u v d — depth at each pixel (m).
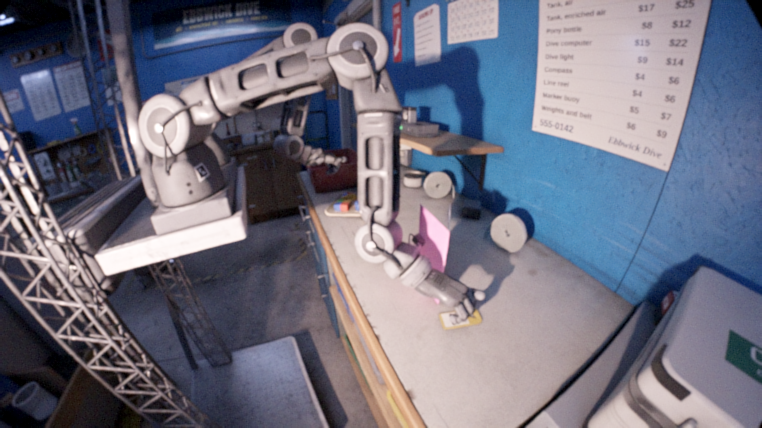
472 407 0.322
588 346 0.379
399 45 1.224
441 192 1.031
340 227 0.840
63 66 1.500
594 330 0.408
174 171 0.365
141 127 0.325
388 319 0.499
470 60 0.814
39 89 1.448
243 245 2.464
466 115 0.928
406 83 1.274
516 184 0.782
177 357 1.245
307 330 1.554
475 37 0.748
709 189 0.266
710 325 0.158
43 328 0.474
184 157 0.374
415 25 1.042
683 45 0.239
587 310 0.460
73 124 1.812
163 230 0.383
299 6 2.401
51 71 1.450
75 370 0.509
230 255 2.301
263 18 2.316
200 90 0.335
